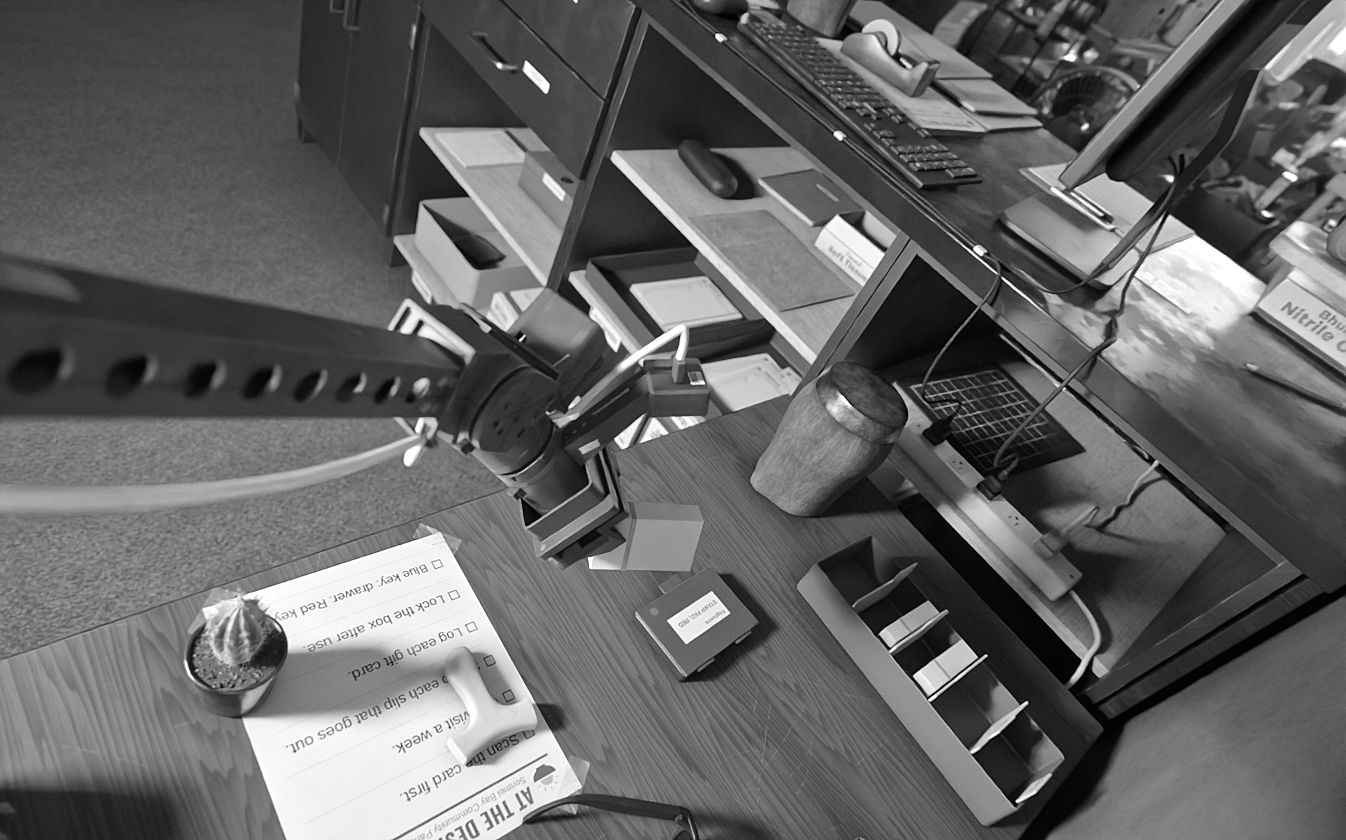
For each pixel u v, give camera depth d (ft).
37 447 4.923
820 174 5.588
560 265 5.319
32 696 1.894
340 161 7.417
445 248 6.671
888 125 3.697
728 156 5.330
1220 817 1.870
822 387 3.020
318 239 7.219
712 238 4.430
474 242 7.309
